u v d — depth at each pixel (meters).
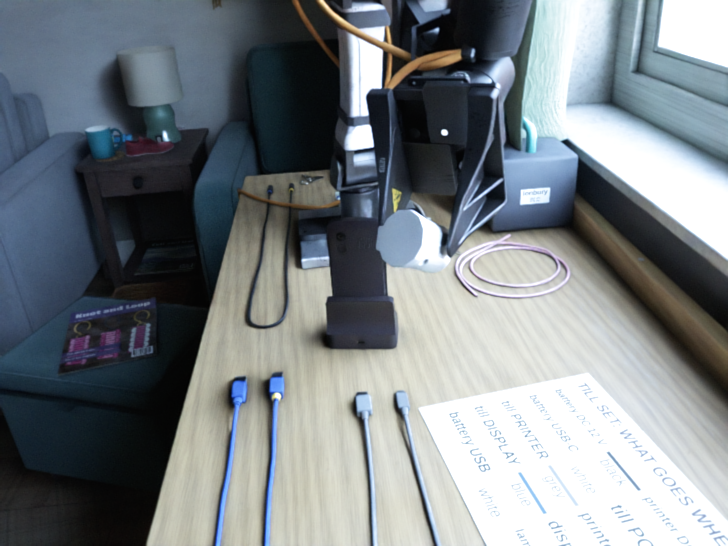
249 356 0.756
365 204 0.988
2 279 1.793
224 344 0.782
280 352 0.760
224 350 0.770
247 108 2.517
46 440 1.521
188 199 2.208
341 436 0.625
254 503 0.556
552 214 1.012
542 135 1.061
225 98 2.493
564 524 0.517
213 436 0.635
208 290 1.922
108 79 2.426
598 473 0.563
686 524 0.510
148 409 1.379
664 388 0.661
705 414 0.623
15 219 1.807
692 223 0.753
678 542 0.496
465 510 0.536
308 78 2.159
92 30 2.345
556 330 0.768
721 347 0.653
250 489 0.570
